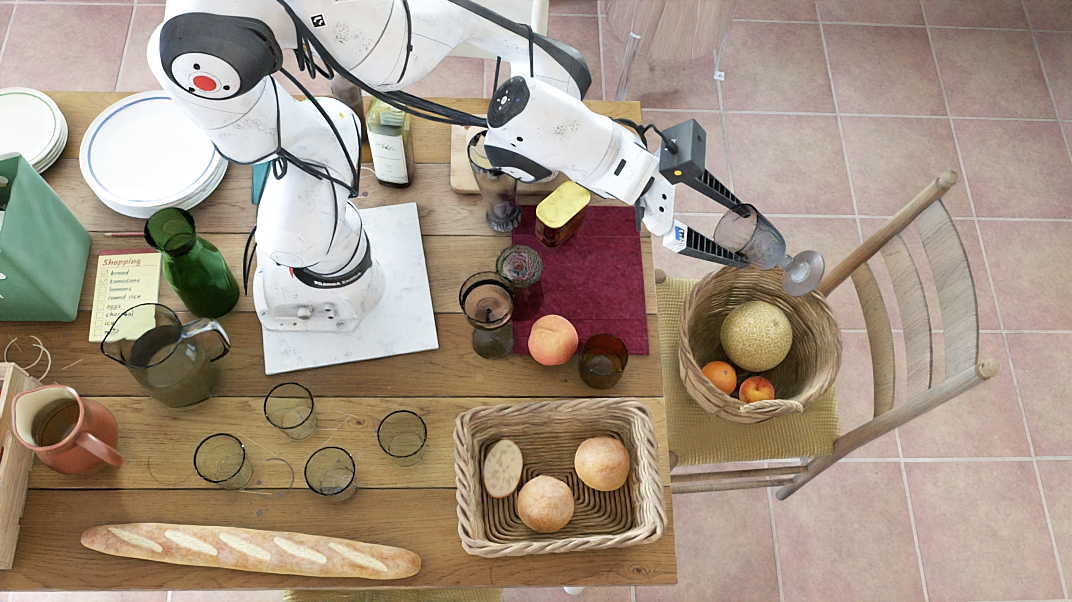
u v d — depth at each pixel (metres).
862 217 2.587
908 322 1.663
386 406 1.481
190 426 1.446
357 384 1.493
